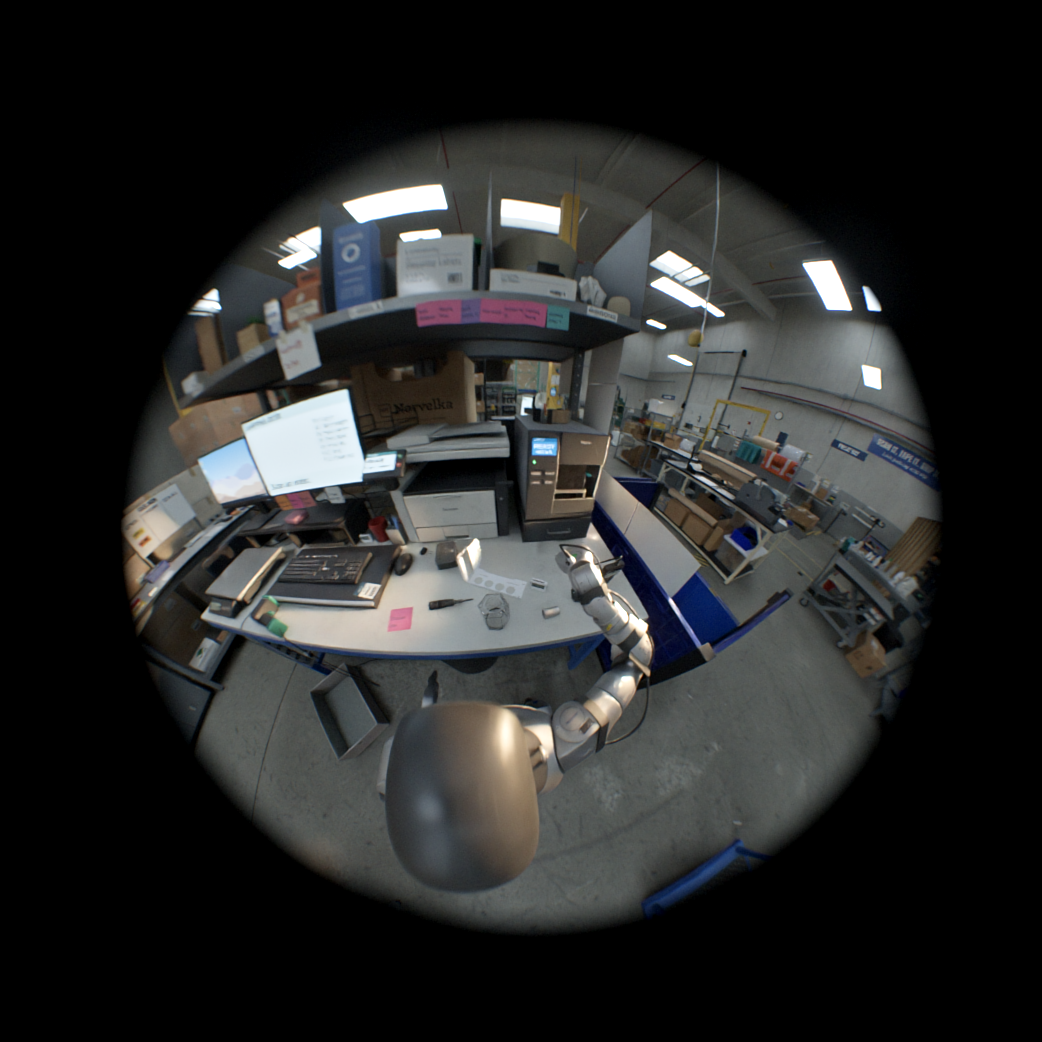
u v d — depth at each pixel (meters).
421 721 0.094
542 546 0.774
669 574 0.579
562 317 0.381
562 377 1.107
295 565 0.490
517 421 0.786
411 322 0.420
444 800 0.050
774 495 1.155
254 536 0.536
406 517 0.646
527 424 0.604
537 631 0.494
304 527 0.553
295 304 0.186
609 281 0.447
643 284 0.326
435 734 0.085
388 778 0.058
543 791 0.136
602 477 1.002
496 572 0.653
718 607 0.922
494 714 0.110
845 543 2.000
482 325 0.528
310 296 0.194
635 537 0.764
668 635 0.557
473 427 0.700
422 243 0.213
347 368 0.765
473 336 0.647
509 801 0.059
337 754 0.449
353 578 0.509
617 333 0.508
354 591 0.486
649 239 0.226
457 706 0.110
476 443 0.589
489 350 0.909
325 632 0.387
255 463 0.406
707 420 7.237
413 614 0.495
